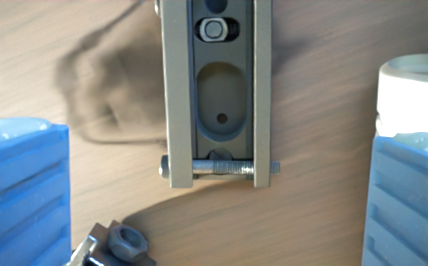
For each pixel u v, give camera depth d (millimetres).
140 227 220
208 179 196
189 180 190
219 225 217
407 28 185
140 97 202
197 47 181
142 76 199
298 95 196
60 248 70
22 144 59
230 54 181
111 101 204
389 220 67
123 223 220
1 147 55
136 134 207
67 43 198
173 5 171
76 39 198
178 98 180
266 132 181
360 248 214
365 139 199
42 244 66
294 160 205
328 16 186
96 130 208
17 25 198
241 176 195
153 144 208
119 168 213
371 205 72
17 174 57
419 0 182
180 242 221
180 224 218
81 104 206
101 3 192
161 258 224
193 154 194
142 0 190
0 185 54
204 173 193
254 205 212
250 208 213
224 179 196
